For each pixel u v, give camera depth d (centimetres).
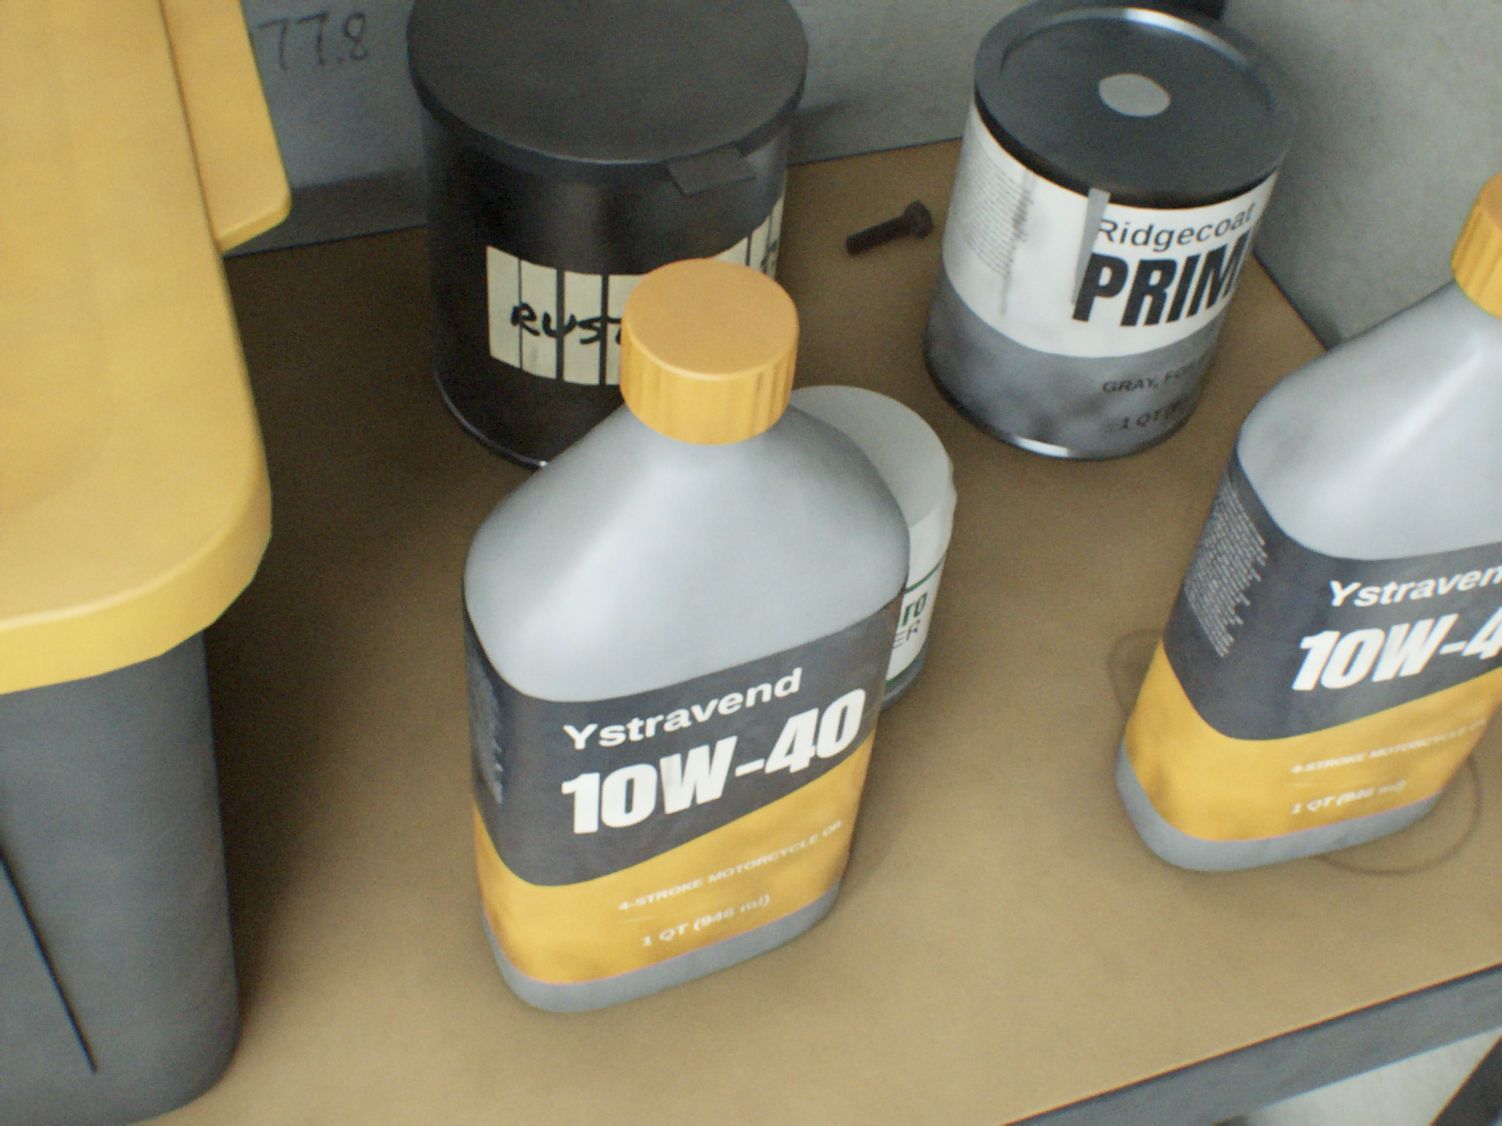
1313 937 59.2
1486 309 45.5
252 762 59.9
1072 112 64.8
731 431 40.4
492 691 45.0
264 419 69.2
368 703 61.7
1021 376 69.1
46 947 43.0
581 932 51.6
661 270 41.0
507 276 62.5
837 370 73.4
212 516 33.7
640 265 61.4
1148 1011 57.1
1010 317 67.7
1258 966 58.4
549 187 59.1
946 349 71.6
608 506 42.1
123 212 38.5
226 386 35.7
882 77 85.4
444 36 61.2
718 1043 55.2
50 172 39.6
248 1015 54.5
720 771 48.0
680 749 46.5
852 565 44.6
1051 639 65.9
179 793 41.0
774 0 63.9
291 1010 54.7
